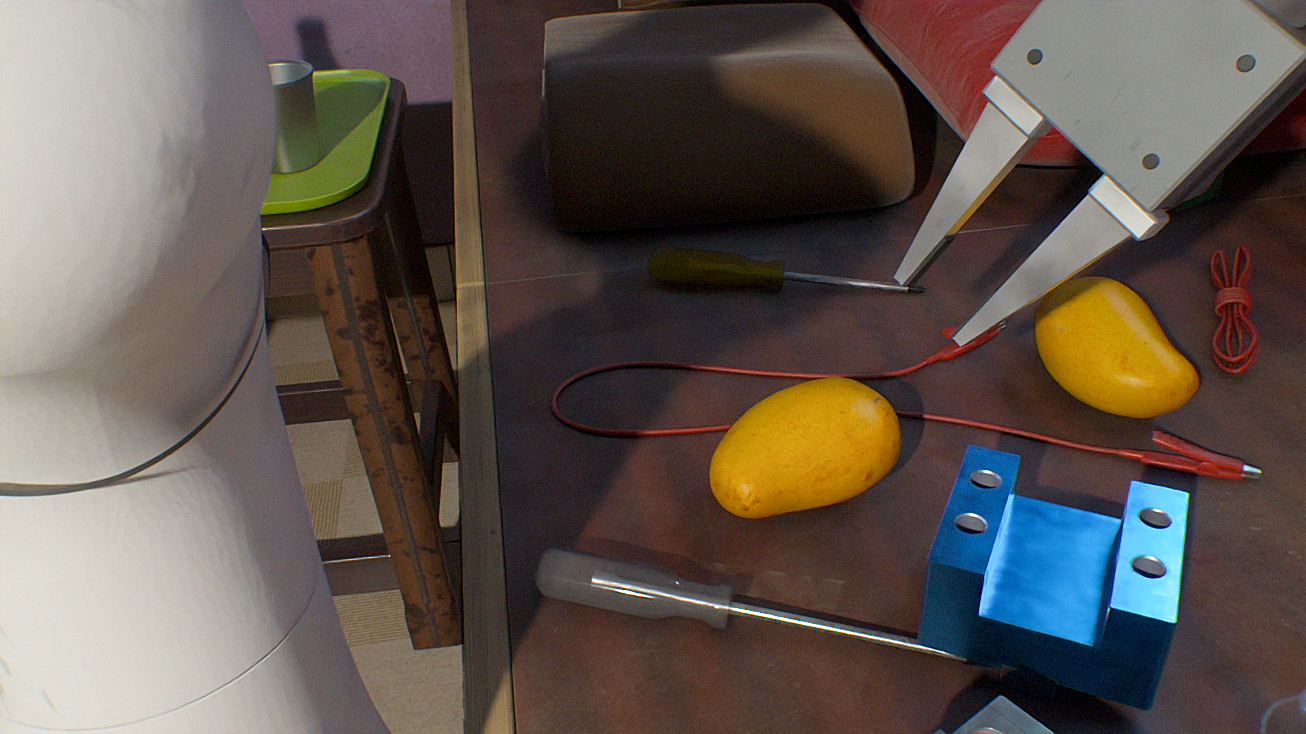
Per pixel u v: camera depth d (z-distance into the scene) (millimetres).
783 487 578
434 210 1800
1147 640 462
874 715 499
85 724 328
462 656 1225
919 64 1033
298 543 360
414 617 1194
